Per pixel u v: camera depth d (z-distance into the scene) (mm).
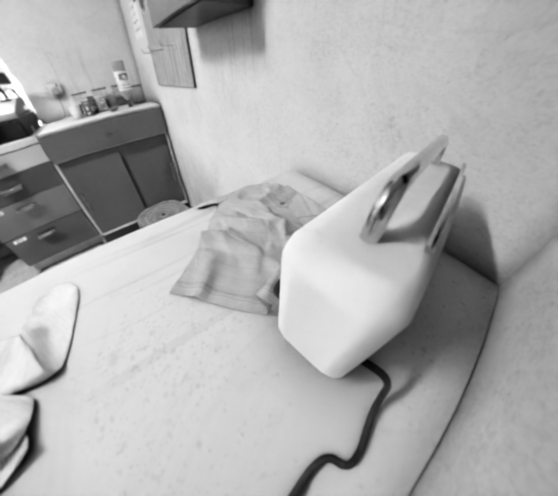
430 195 150
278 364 202
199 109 837
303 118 443
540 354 115
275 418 167
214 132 823
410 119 281
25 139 882
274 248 317
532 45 148
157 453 142
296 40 357
